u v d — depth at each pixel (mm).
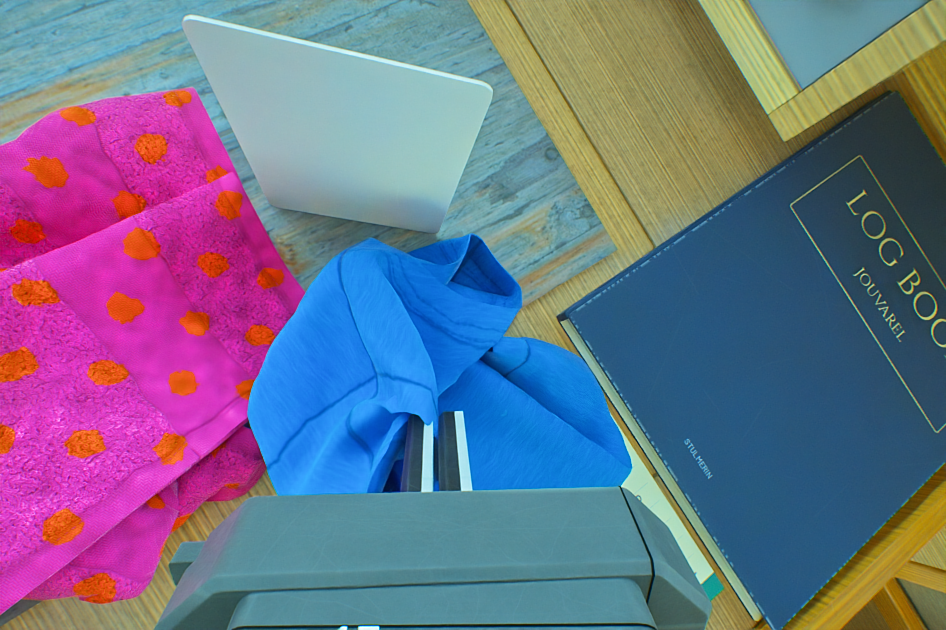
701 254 294
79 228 226
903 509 313
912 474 306
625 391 273
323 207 254
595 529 108
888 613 829
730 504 278
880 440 304
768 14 258
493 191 286
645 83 320
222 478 221
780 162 335
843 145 326
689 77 328
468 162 285
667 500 289
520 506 114
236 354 239
